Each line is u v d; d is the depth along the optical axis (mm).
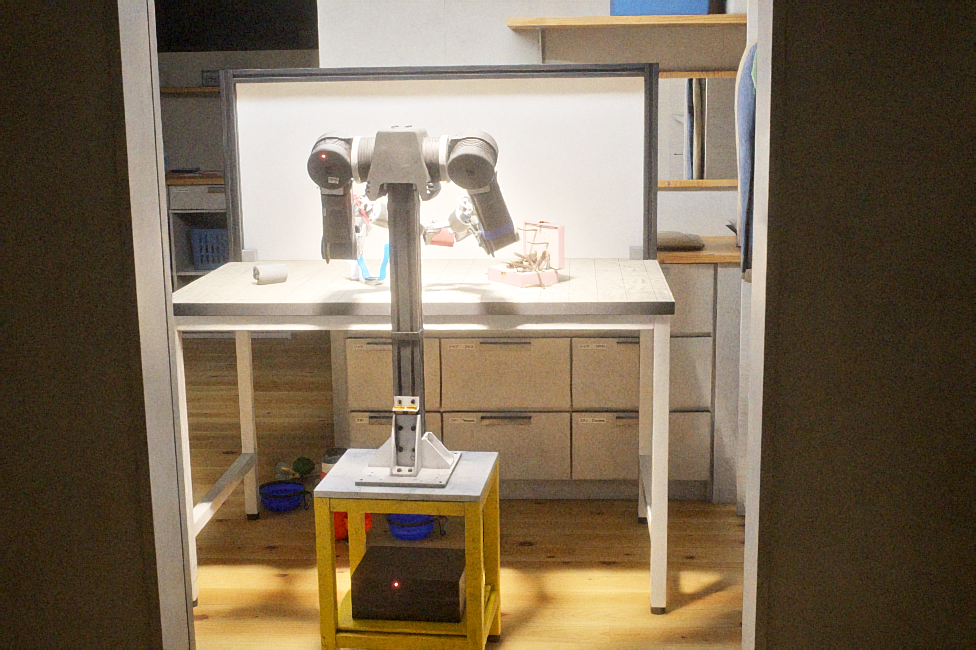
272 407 5330
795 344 1934
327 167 2769
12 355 2009
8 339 2004
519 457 4070
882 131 1864
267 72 3701
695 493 4098
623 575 3493
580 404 4024
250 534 3849
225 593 3408
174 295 3252
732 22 3878
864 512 1980
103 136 1931
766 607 2012
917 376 1933
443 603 2842
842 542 1992
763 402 1947
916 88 1849
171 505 2137
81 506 2053
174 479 2155
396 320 2822
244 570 3567
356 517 3069
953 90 1846
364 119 3749
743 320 3827
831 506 1981
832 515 1984
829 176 1881
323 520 2776
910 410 1944
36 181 1951
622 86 3681
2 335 2003
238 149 3779
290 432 4951
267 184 3807
